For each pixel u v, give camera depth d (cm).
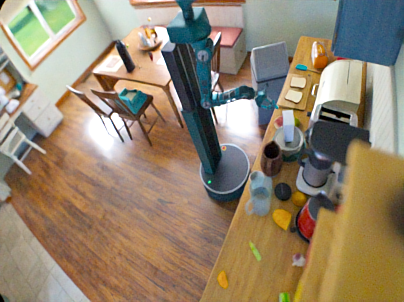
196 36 105.0
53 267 225.3
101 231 236.9
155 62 252.2
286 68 207.0
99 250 225.1
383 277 27.9
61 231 248.9
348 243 31.9
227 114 286.3
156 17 369.8
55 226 254.8
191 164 257.1
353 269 29.8
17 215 280.4
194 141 178.4
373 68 130.1
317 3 236.9
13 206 291.5
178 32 104.2
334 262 31.3
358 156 38.9
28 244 249.4
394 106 77.7
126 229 231.5
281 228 109.9
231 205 218.9
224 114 287.5
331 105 127.1
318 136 92.9
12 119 293.2
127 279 202.5
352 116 116.8
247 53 339.4
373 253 30.1
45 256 235.0
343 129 91.7
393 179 34.9
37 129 351.6
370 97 124.6
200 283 187.2
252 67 227.5
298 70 168.0
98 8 421.2
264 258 104.3
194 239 209.4
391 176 35.3
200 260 197.7
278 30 287.6
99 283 205.7
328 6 232.9
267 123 263.1
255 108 263.5
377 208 33.3
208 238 206.8
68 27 391.2
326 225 62.6
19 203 292.0
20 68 325.7
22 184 312.3
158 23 378.3
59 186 289.4
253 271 102.4
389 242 30.1
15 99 306.8
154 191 249.1
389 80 87.6
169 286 191.3
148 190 251.7
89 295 200.6
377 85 112.5
